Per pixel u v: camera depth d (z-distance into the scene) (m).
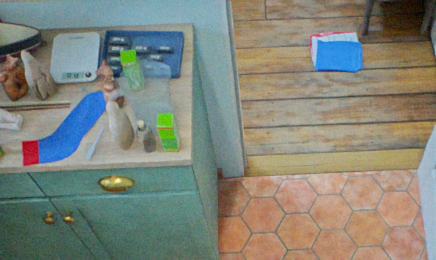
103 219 1.718
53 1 1.489
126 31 1.540
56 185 1.505
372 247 2.235
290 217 2.288
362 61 2.604
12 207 1.604
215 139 2.106
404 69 2.583
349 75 2.572
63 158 1.401
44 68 1.398
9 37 1.478
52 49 1.520
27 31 1.449
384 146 2.420
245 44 2.646
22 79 1.460
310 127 2.460
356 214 2.292
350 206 2.309
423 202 2.261
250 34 2.671
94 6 1.511
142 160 1.401
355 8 2.732
